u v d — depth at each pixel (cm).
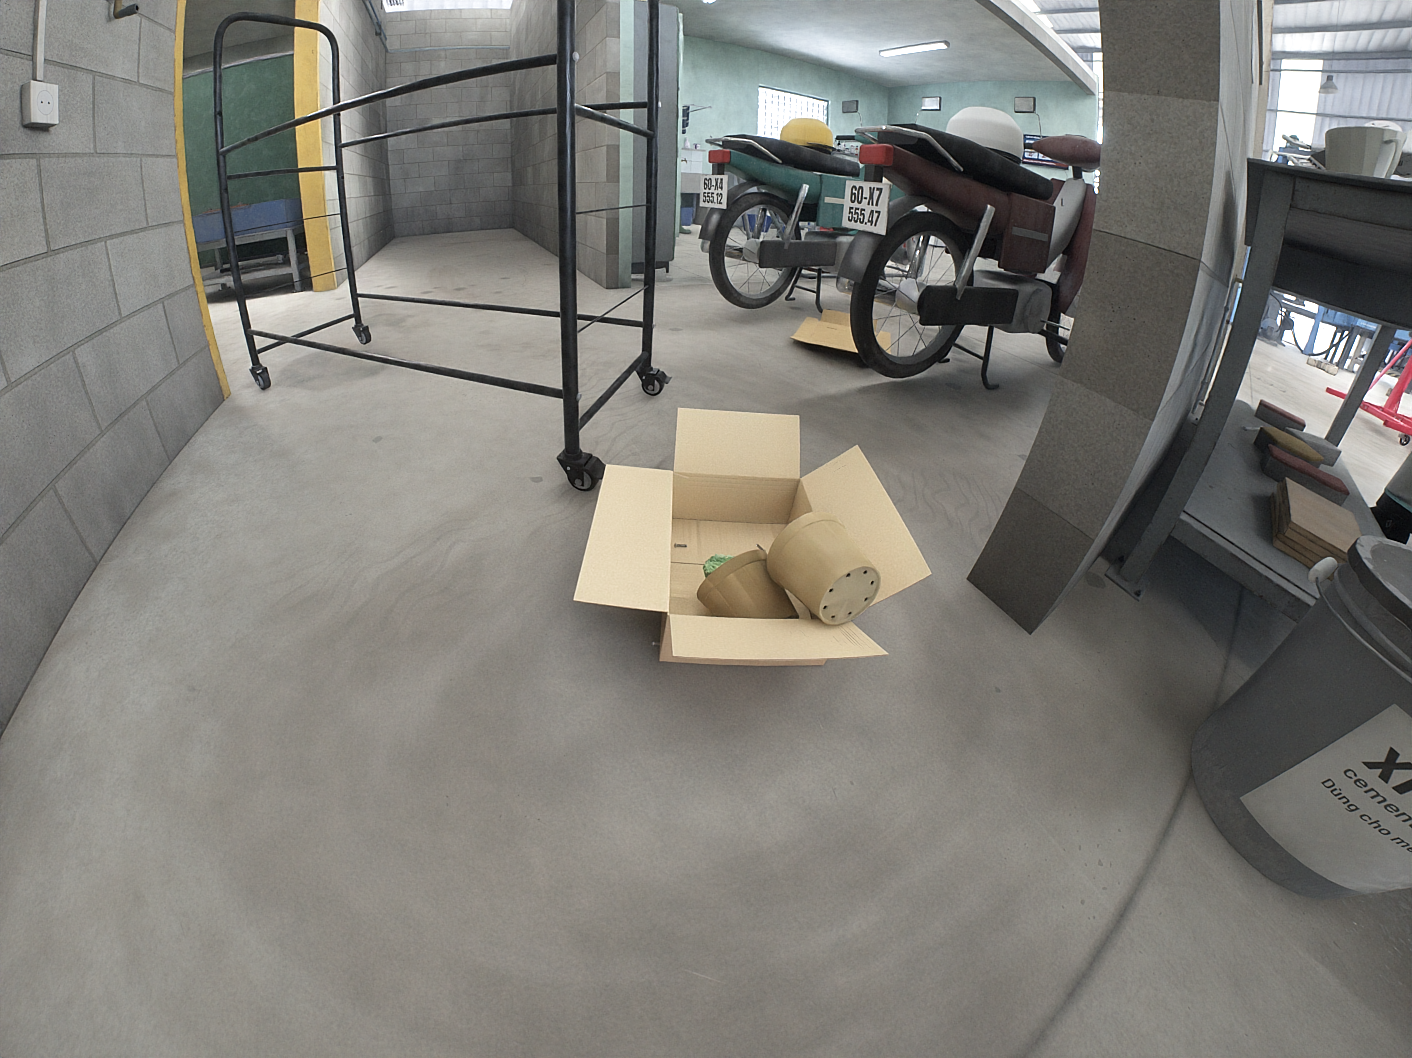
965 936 14.8
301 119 86.2
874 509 58.5
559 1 57.9
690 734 45.0
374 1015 12.4
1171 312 29.2
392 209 568.4
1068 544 44.0
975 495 82.4
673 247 301.4
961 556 67.0
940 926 16.8
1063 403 45.9
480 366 152.9
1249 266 26.5
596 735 45.4
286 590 62.1
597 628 60.8
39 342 47.9
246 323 125.4
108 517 62.5
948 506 80.4
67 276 55.7
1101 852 15.2
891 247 115.3
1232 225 43.2
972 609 55.8
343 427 113.2
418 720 45.5
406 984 16.0
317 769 36.6
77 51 44.6
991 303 120.9
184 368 103.1
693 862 30.2
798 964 17.8
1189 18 16.0
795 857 29.0
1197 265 24.8
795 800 35.4
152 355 87.7
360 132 363.9
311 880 23.7
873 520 57.2
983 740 35.5
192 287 109.1
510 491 91.2
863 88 692.5
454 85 528.9
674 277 292.7
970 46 403.5
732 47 606.6
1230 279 78.3
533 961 20.2
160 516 72.5
